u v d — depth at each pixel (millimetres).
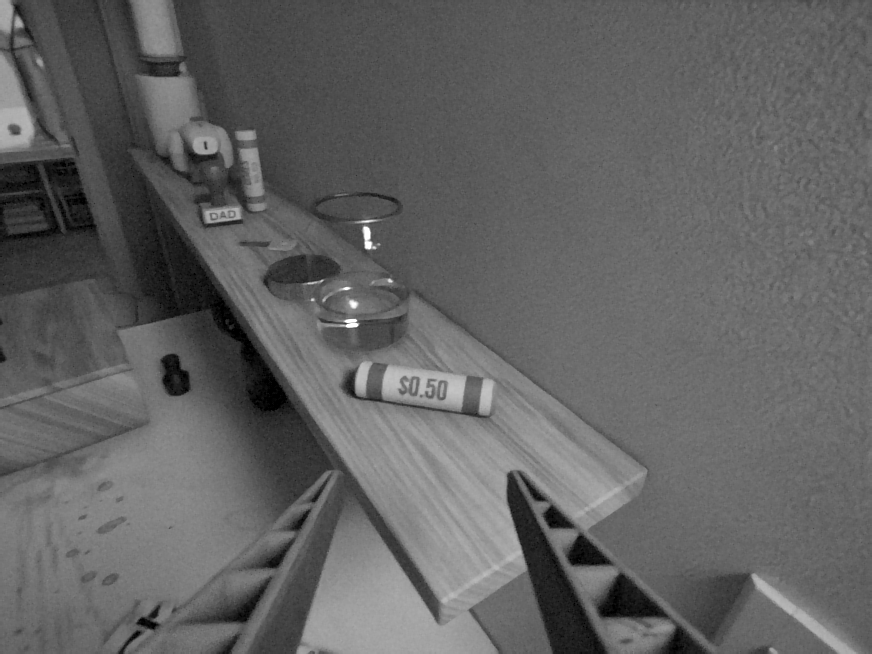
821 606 202
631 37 202
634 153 215
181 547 531
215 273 419
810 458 190
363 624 471
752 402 202
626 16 202
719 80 180
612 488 242
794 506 200
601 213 237
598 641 75
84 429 619
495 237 305
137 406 646
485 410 271
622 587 93
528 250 285
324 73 434
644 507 265
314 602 487
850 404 174
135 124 1649
